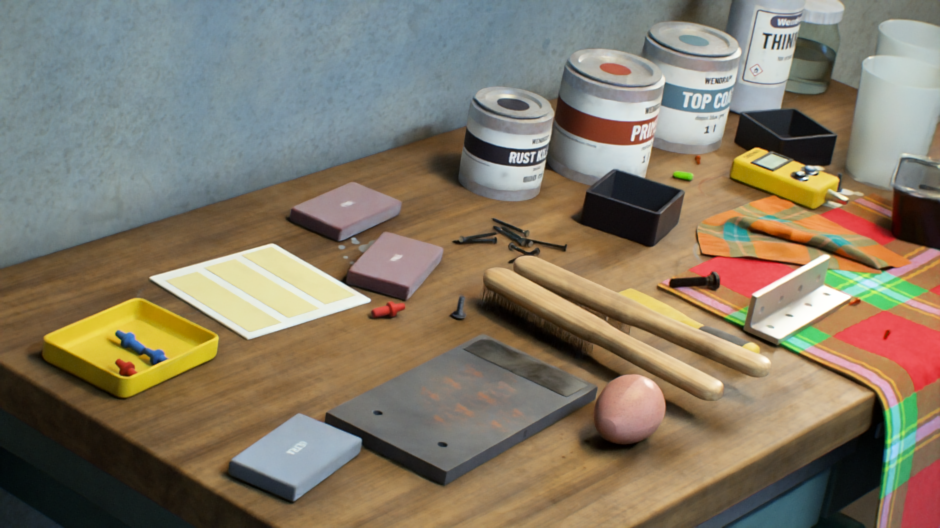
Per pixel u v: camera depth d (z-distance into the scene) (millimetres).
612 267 2524
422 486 2058
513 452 2136
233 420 2109
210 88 2445
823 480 2449
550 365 2268
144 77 2362
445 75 2754
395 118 2711
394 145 2729
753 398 2304
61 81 2274
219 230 2454
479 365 2245
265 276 2369
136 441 2051
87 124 2324
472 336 2328
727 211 2704
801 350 2407
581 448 2162
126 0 2300
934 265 2654
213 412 2116
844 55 3512
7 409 2146
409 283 2374
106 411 2088
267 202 2535
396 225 2534
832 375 2375
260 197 2543
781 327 2430
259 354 2227
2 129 2238
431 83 2739
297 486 1996
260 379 2184
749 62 2961
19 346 2169
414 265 2413
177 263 2371
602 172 2707
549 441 2164
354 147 2672
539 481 2097
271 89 2521
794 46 2980
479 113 2614
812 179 2765
